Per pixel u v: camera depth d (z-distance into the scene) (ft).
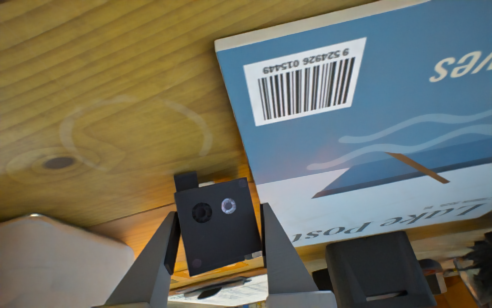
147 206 0.681
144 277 0.468
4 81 0.351
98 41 0.321
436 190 0.771
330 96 0.411
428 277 7.638
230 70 0.349
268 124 0.445
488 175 0.726
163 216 0.741
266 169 0.563
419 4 0.311
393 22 0.324
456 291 7.738
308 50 0.340
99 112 0.410
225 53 0.328
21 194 0.564
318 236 0.999
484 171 0.702
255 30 0.331
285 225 0.860
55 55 0.329
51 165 0.499
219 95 0.411
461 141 0.568
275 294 0.410
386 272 1.088
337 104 0.427
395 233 1.142
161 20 0.310
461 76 0.413
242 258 0.565
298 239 1.000
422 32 0.341
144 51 0.338
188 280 1.419
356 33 0.329
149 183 0.593
